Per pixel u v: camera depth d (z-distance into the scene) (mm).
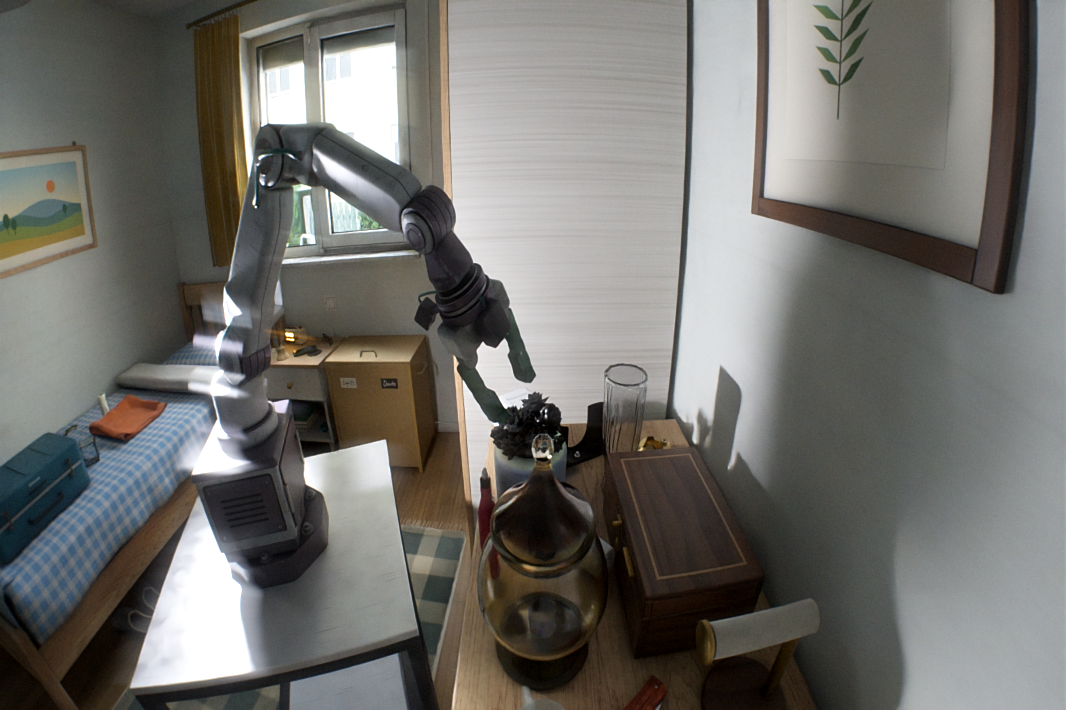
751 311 626
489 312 434
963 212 218
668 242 910
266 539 593
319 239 2357
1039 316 157
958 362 236
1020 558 157
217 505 538
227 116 1897
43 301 1211
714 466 766
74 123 1308
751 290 624
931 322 268
